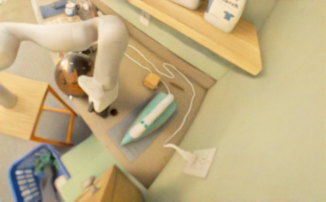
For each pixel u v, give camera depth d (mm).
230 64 463
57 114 845
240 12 245
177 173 176
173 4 378
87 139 614
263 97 150
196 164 154
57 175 401
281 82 128
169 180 169
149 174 222
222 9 272
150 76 565
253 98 178
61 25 240
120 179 166
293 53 132
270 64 189
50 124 735
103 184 109
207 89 562
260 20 343
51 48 218
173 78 615
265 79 178
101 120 373
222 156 126
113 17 296
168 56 691
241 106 200
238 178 68
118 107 438
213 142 185
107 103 322
